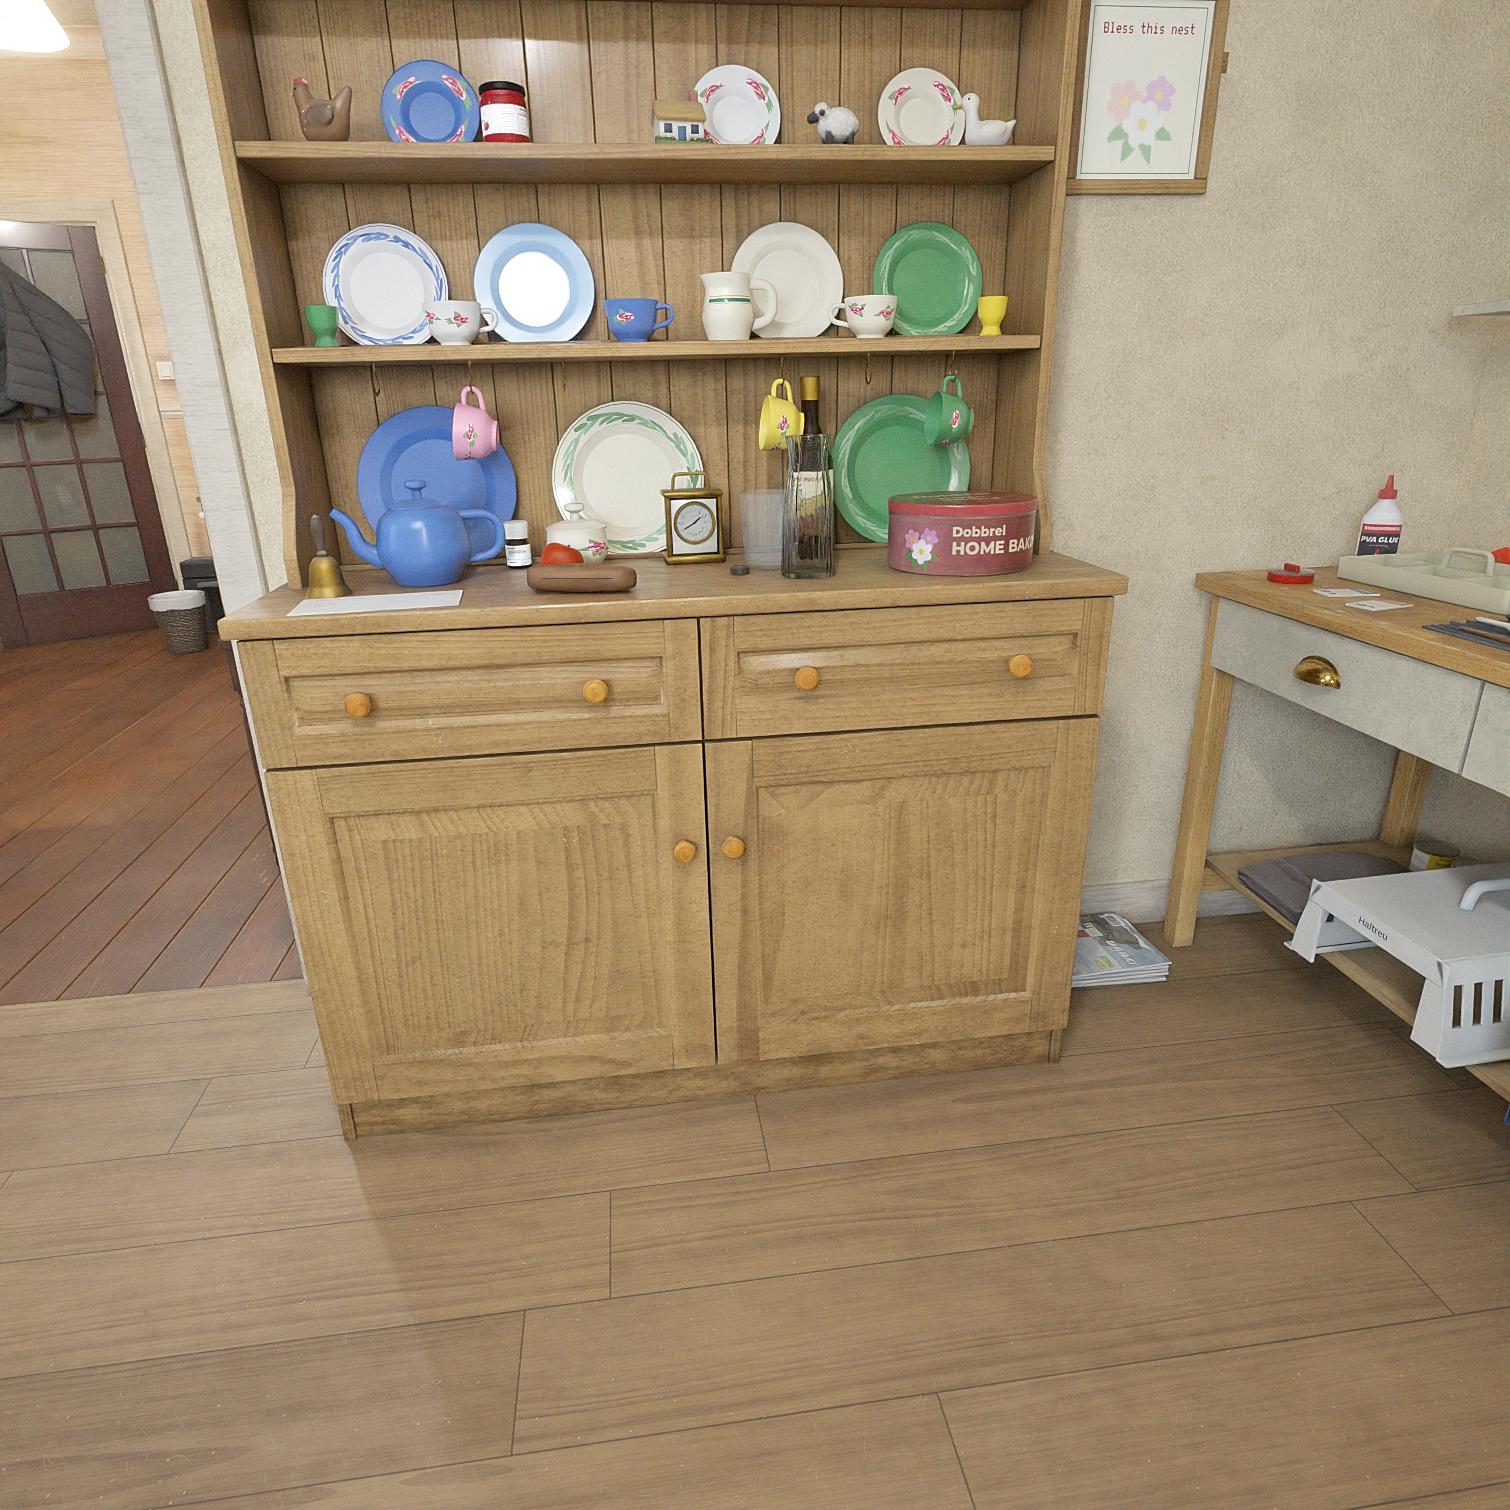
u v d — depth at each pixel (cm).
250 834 273.5
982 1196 144.1
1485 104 168.2
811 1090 167.0
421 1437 112.3
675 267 157.2
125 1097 169.5
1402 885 158.0
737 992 155.8
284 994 198.2
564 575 134.6
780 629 135.9
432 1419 114.3
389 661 130.3
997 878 155.0
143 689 419.9
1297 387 181.0
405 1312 127.9
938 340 150.3
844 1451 109.7
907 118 153.1
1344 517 191.3
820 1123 159.3
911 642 139.6
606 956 150.4
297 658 128.5
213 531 163.4
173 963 210.5
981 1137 155.5
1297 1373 117.1
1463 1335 121.3
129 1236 140.8
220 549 164.6
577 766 139.0
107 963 211.0
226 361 156.3
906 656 140.2
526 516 167.5
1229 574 182.0
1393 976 160.9
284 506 144.6
